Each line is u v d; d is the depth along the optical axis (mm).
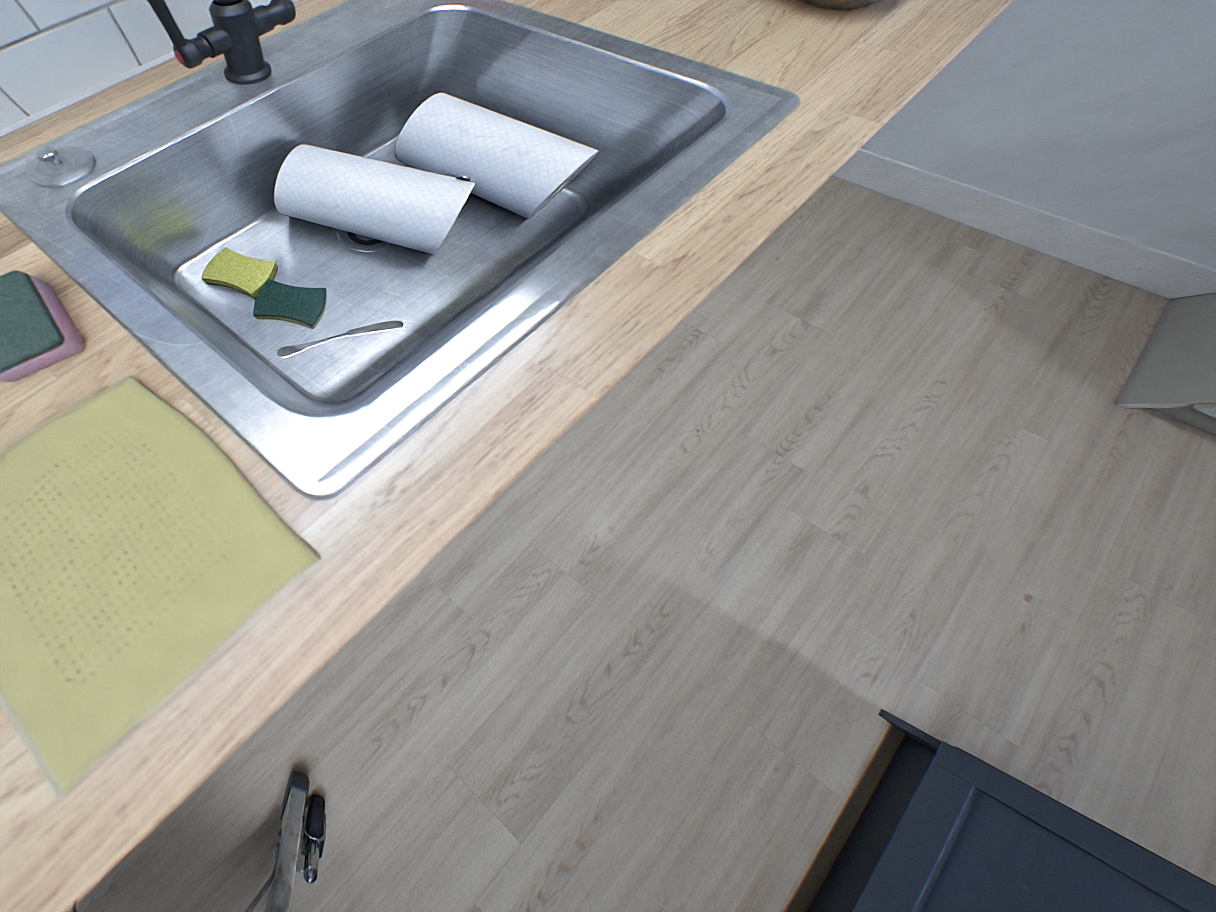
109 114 412
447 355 273
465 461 243
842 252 1261
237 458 252
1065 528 905
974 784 644
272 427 257
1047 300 1151
